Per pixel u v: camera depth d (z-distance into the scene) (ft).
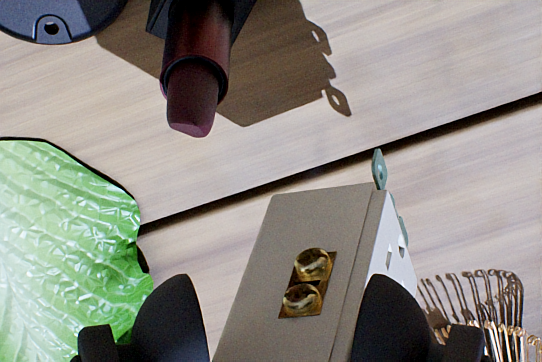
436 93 1.147
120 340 1.328
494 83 1.140
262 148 1.189
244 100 1.154
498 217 1.240
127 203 1.224
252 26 1.104
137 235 1.265
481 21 1.099
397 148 1.194
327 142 1.184
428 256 1.274
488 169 1.202
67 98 1.155
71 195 1.206
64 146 1.190
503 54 1.120
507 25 1.101
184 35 0.929
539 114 1.161
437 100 1.152
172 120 0.864
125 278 1.243
